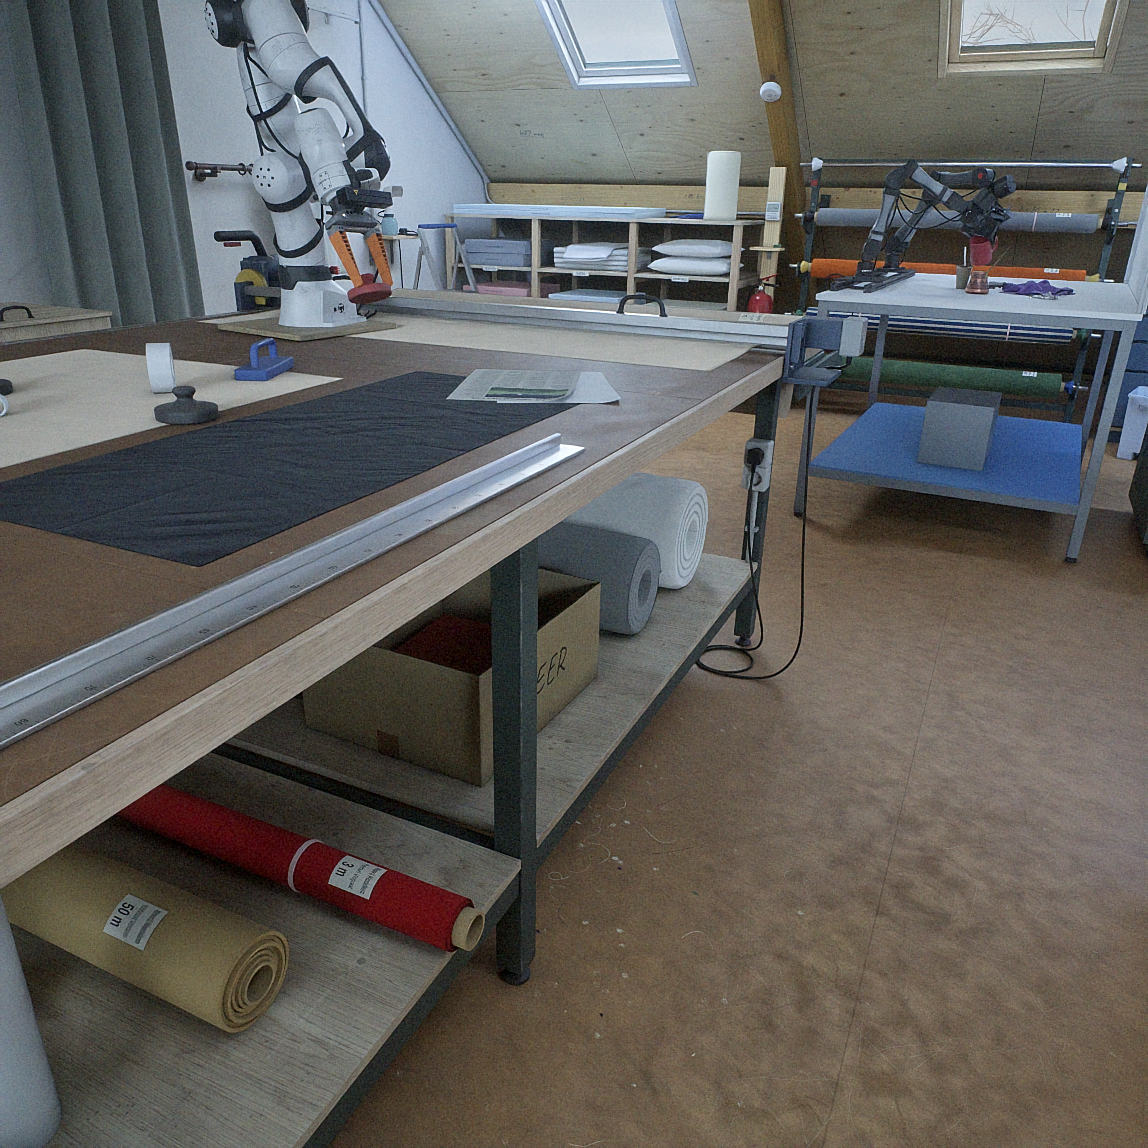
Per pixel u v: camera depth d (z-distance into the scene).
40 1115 0.963
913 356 7.459
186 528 0.929
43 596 0.771
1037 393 5.048
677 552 2.293
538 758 1.663
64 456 1.172
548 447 1.224
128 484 1.063
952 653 2.680
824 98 5.088
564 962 1.573
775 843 1.874
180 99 4.251
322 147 1.808
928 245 6.057
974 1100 1.345
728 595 2.363
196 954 1.081
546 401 1.523
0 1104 0.924
